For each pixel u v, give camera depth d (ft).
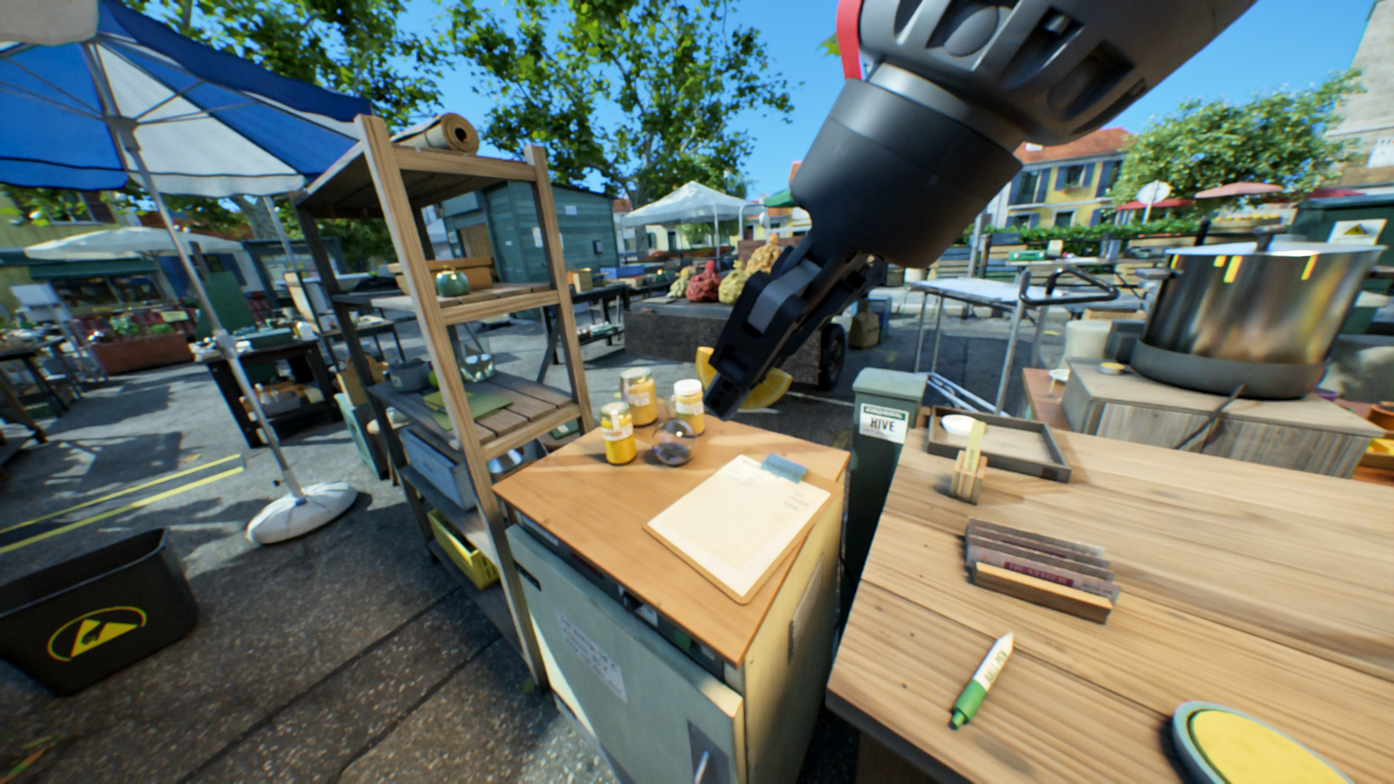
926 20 0.335
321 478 7.649
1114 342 2.877
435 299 2.400
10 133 5.188
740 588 1.634
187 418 11.681
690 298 9.354
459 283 2.686
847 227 0.458
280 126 6.281
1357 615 1.202
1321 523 1.545
